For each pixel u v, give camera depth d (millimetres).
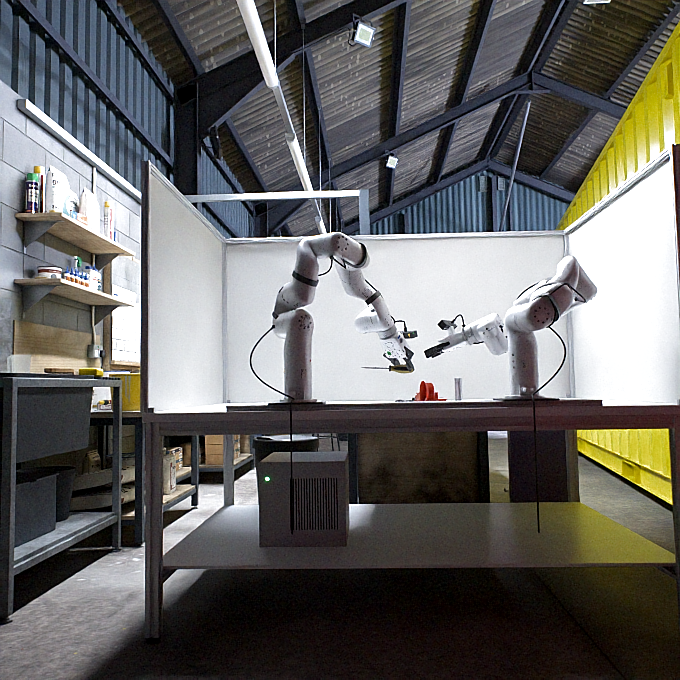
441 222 16305
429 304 3353
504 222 16211
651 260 2363
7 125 3508
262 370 3363
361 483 3426
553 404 2113
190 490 4344
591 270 2998
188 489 4298
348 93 9477
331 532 2394
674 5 8896
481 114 13208
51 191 3589
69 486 3146
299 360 2186
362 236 3372
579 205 6429
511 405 2118
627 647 2020
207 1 6252
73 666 1950
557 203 16177
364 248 2337
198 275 2909
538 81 11521
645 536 3458
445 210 16322
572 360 3284
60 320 4058
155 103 6687
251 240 3399
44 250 3877
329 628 2221
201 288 2957
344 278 2391
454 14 8712
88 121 5041
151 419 2150
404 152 13236
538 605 2415
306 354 2199
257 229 11566
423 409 2116
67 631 2234
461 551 2290
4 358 3399
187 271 2733
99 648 2082
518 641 2082
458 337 2464
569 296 2137
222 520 2896
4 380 2382
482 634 2145
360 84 9440
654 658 1937
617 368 2707
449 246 3370
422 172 15258
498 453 7678
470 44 9736
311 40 7016
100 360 4640
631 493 4790
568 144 13569
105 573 2932
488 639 2102
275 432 2140
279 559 2224
